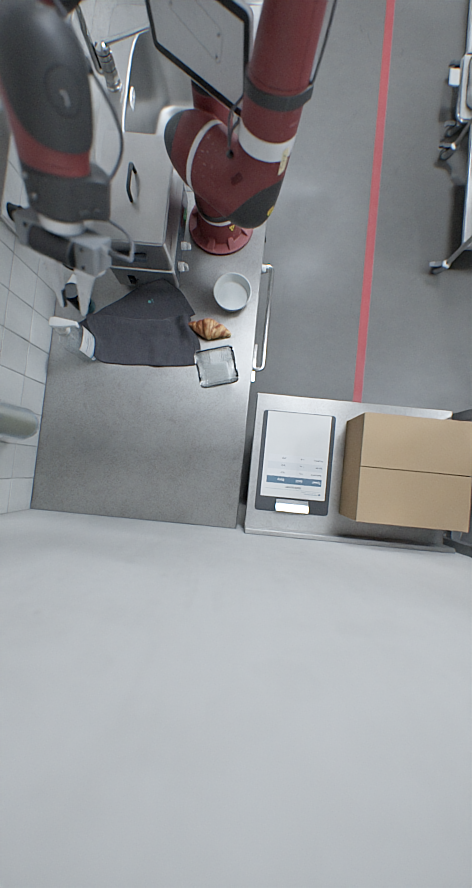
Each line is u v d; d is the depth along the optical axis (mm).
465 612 493
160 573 537
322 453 1024
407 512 870
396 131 2012
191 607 418
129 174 803
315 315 1964
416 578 654
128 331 1025
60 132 368
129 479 1024
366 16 2044
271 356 1953
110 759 195
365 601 499
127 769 190
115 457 1027
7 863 142
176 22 589
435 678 312
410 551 926
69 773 184
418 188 1997
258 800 179
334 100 2021
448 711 267
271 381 1947
